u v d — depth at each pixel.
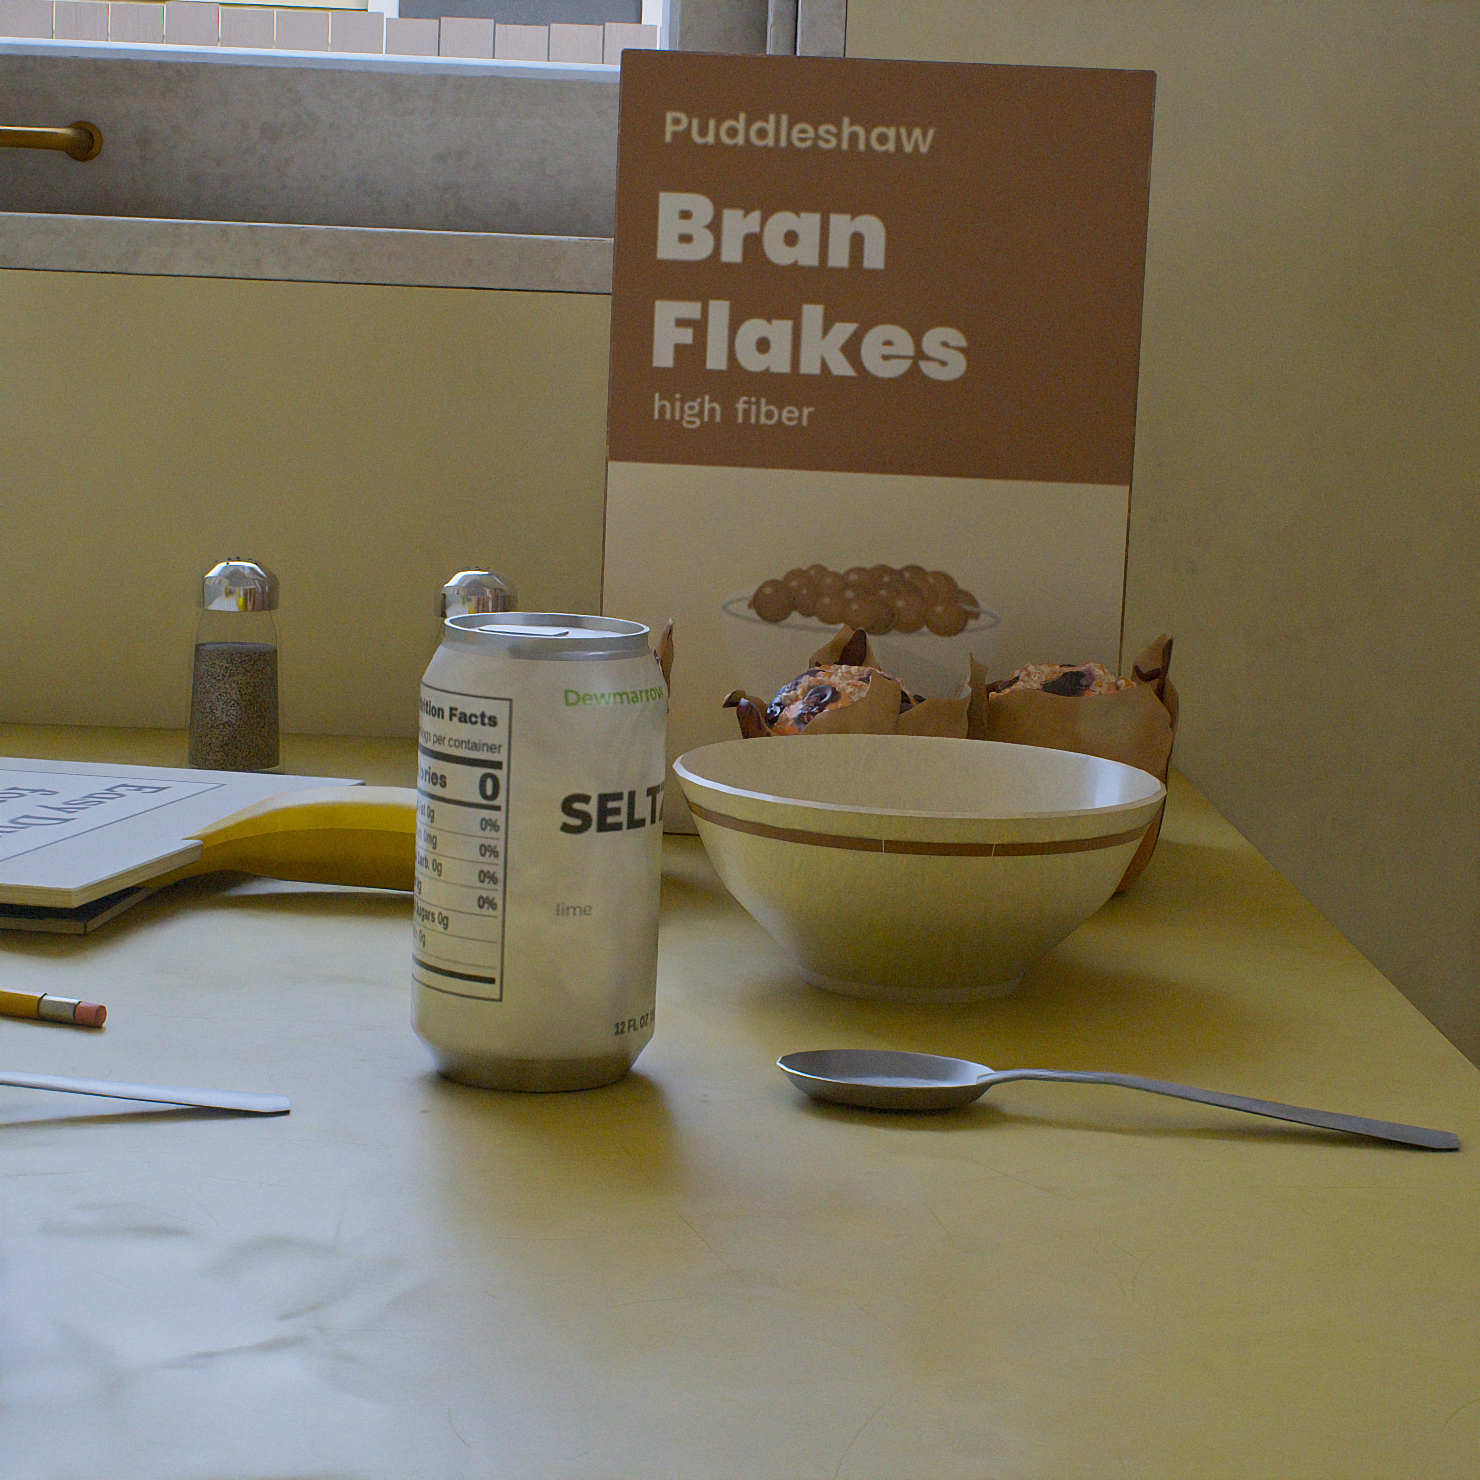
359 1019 1.005
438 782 0.923
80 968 1.054
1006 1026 1.032
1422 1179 0.883
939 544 1.301
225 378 1.510
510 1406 0.687
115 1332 0.721
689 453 1.300
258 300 1.506
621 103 1.283
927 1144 0.896
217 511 1.519
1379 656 1.548
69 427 1.511
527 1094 0.928
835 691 1.190
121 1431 0.664
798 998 1.056
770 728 1.199
